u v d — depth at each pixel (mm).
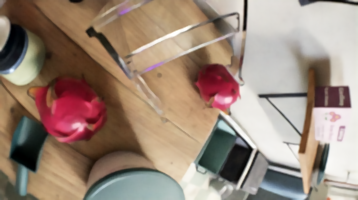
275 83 439
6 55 81
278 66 374
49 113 120
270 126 696
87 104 150
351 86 215
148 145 273
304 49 268
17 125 128
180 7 310
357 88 199
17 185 107
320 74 282
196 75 334
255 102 608
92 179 156
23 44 103
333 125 230
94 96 157
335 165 530
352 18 111
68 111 131
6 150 120
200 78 292
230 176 988
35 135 159
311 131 241
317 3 157
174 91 303
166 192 171
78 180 197
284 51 319
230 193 1482
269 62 386
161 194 168
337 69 226
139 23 260
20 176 116
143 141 268
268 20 277
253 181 983
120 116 245
